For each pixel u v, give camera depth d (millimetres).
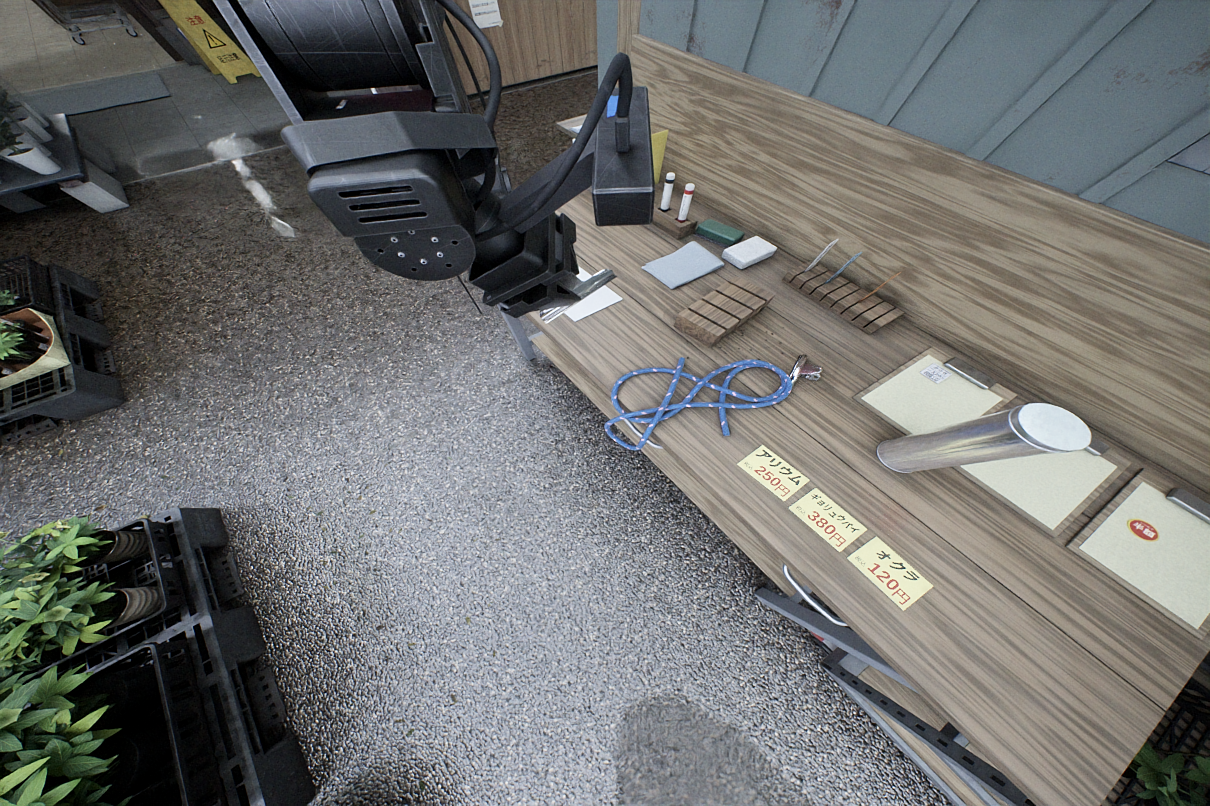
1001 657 441
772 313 730
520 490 1342
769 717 1013
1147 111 386
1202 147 388
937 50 464
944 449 463
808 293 744
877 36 501
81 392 1415
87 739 727
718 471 562
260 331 1739
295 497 1332
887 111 540
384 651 1093
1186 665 437
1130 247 443
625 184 175
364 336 1721
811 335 702
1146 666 436
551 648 1095
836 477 557
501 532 1266
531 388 1569
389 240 187
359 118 155
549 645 1099
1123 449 578
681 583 1183
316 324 1761
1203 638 450
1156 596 470
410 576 1197
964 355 675
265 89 3136
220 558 1227
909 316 706
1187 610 462
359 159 159
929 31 463
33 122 2132
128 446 1438
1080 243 472
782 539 511
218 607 1069
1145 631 454
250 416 1504
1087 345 534
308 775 952
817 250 761
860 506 534
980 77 456
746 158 745
